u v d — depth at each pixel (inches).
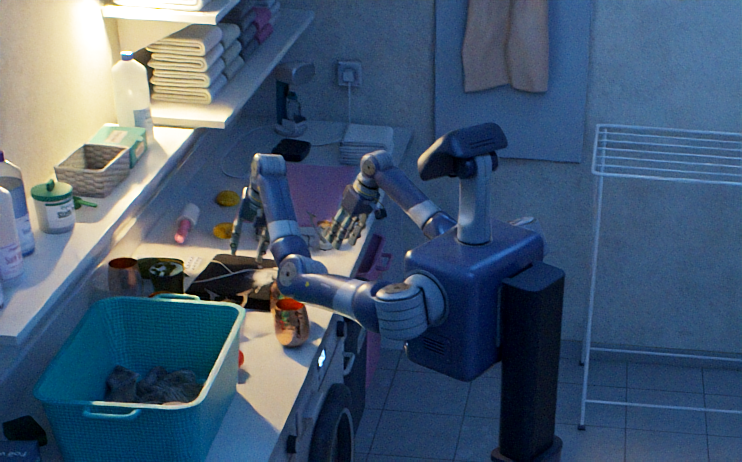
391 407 190.71
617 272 197.73
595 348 200.52
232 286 138.65
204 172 168.38
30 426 114.19
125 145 126.41
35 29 119.28
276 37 166.49
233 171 169.19
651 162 187.95
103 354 120.73
